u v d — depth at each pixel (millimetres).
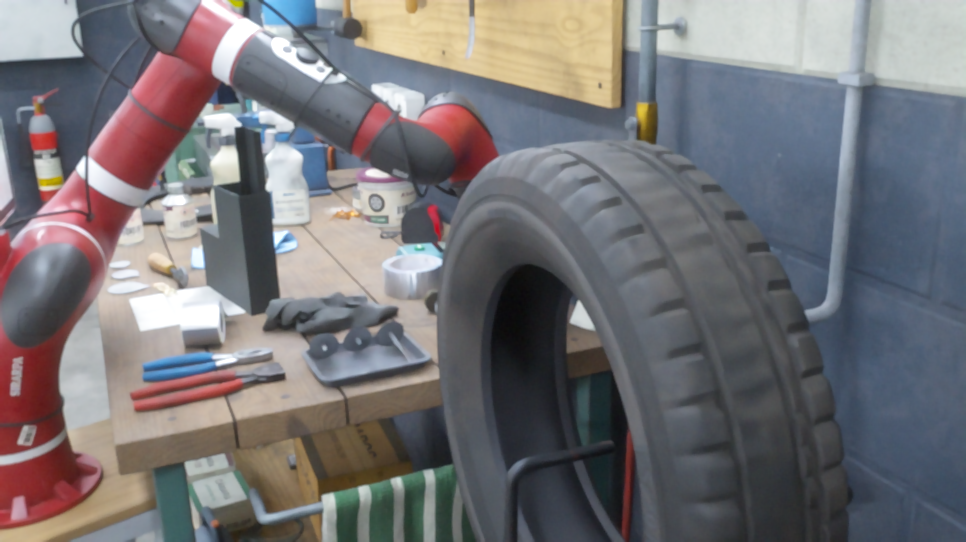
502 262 926
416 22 2033
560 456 827
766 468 658
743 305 686
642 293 679
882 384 974
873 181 945
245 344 1431
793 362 689
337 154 2955
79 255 1295
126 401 1252
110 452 1485
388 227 2042
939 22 846
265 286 1546
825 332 1041
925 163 883
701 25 1164
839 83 932
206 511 1992
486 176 899
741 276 704
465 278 991
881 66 914
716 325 672
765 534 659
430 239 1907
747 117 1109
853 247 983
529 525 1117
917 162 891
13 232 4578
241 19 1252
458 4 1802
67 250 1285
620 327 692
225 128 1983
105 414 3178
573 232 742
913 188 900
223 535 2006
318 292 1649
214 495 2176
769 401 666
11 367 1248
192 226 2005
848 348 1012
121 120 1418
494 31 1668
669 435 658
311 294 1640
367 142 1236
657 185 757
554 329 1133
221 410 1219
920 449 940
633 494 1502
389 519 1244
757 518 656
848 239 988
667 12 1226
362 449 2149
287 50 1236
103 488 1383
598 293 713
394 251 1872
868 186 952
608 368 1408
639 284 682
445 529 1286
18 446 1295
